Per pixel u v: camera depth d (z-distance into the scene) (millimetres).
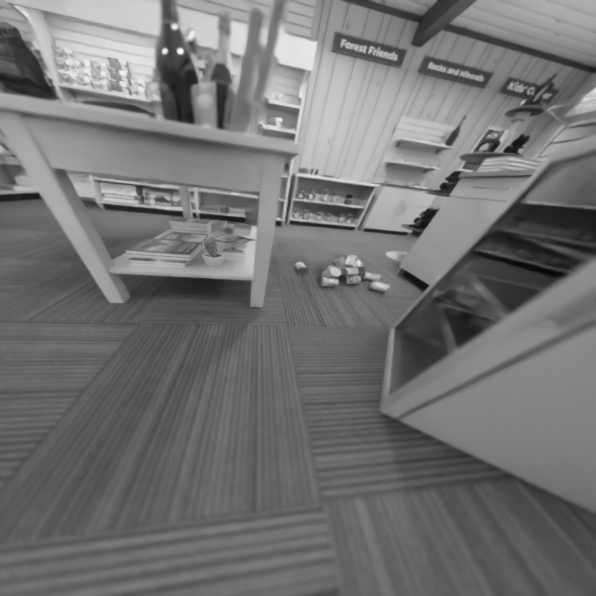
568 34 2020
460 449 497
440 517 395
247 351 719
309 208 3315
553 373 301
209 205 2637
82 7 1509
